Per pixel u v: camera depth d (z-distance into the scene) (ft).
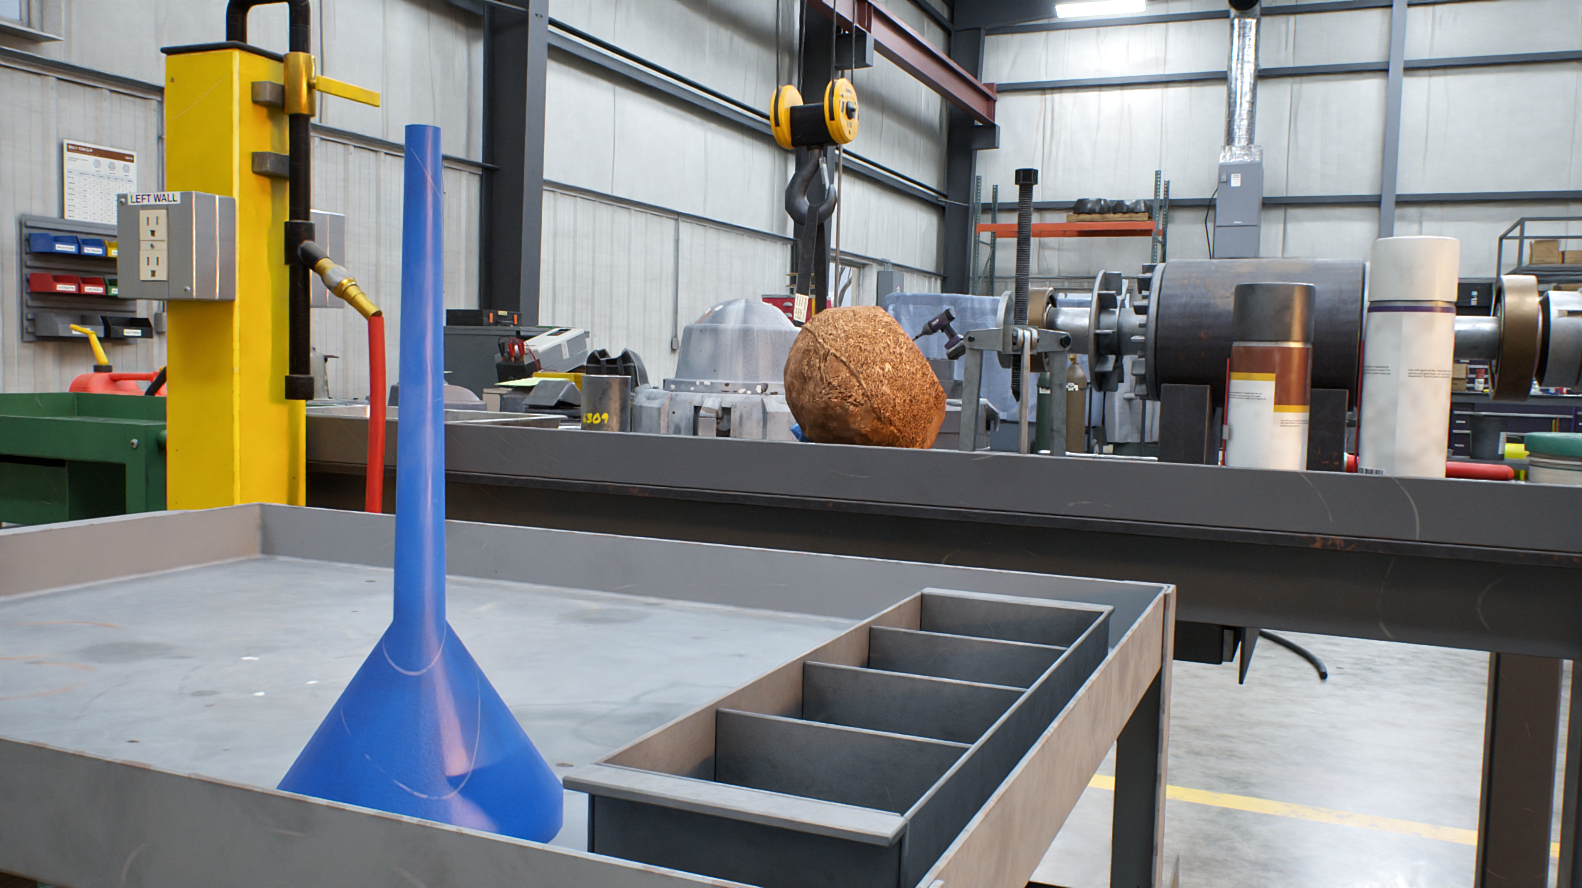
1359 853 8.990
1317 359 4.433
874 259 58.325
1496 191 60.154
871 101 58.698
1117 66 66.428
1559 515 3.157
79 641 2.800
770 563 3.298
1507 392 4.341
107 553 3.479
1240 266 4.619
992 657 2.438
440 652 1.726
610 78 38.260
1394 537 3.303
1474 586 3.355
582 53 35.797
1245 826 9.459
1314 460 4.433
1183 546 3.634
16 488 5.995
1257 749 11.381
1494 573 3.335
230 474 4.358
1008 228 64.572
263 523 3.957
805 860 1.495
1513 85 59.581
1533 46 59.190
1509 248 59.993
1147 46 65.723
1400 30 60.510
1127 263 66.758
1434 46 60.737
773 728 1.876
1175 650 3.939
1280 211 63.768
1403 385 3.402
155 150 23.232
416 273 1.706
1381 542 3.315
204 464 4.401
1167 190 64.938
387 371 29.277
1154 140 65.884
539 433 4.295
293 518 3.909
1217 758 11.087
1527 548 3.189
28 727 2.176
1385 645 15.864
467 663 1.754
